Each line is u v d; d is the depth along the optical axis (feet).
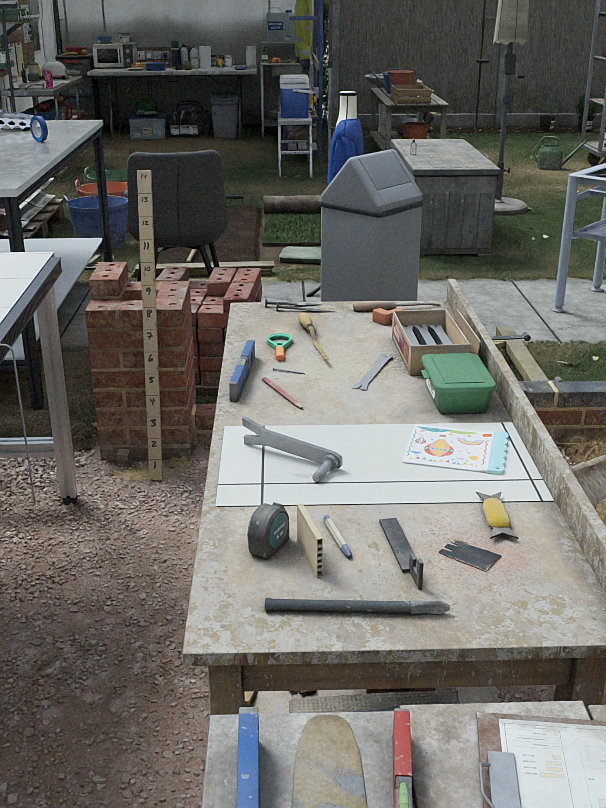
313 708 5.794
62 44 34.412
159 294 10.690
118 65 33.429
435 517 4.810
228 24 34.328
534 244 19.829
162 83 35.109
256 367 6.698
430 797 3.196
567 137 33.771
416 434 5.655
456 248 18.941
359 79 35.703
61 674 7.573
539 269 18.168
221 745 3.421
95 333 10.295
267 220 21.671
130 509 9.964
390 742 3.432
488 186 18.437
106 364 10.453
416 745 3.417
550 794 3.188
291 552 4.518
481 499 4.964
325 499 4.970
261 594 4.207
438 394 5.908
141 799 6.380
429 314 7.169
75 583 8.730
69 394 12.771
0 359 6.814
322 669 4.101
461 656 3.878
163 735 6.935
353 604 4.055
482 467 5.259
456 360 6.235
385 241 14.106
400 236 14.362
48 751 6.801
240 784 3.033
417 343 6.791
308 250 19.183
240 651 3.847
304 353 6.948
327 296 15.063
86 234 19.262
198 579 4.315
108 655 7.789
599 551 4.263
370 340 7.197
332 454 5.228
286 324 7.540
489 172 18.272
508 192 24.878
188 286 11.012
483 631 3.960
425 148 20.420
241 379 6.258
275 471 5.257
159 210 13.847
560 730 3.464
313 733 3.467
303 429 5.750
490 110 36.310
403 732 3.292
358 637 3.928
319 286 16.727
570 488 4.694
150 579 8.784
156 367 10.248
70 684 7.463
